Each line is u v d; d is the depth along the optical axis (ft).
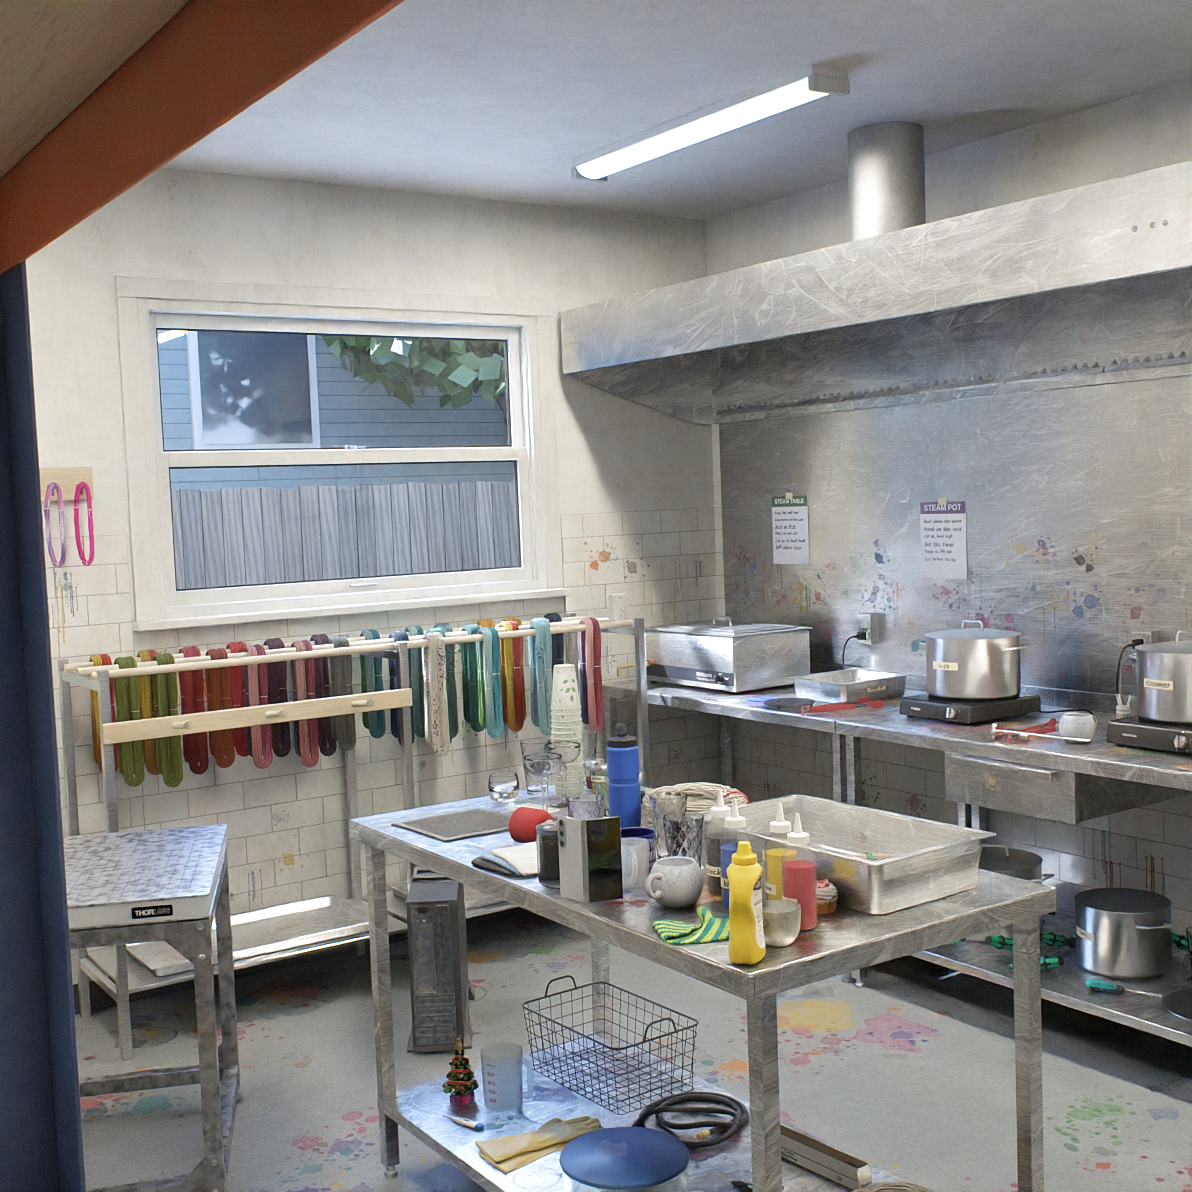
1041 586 15.938
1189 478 14.349
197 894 10.787
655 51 12.550
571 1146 10.092
